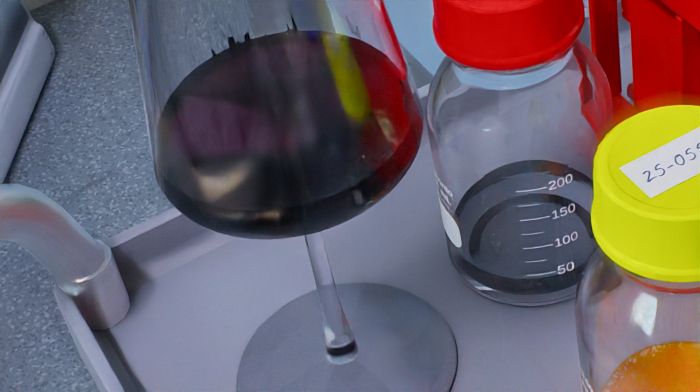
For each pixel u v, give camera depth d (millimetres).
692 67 608
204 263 681
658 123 490
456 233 623
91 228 1934
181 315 662
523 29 546
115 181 1987
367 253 669
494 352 621
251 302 660
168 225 674
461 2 547
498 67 556
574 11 557
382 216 683
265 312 655
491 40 550
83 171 2010
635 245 475
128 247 670
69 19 2243
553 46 555
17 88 2056
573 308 630
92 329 662
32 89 2092
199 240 686
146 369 644
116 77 2134
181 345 650
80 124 2077
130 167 2001
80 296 649
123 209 1949
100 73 2146
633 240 474
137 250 674
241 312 657
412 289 651
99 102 2102
